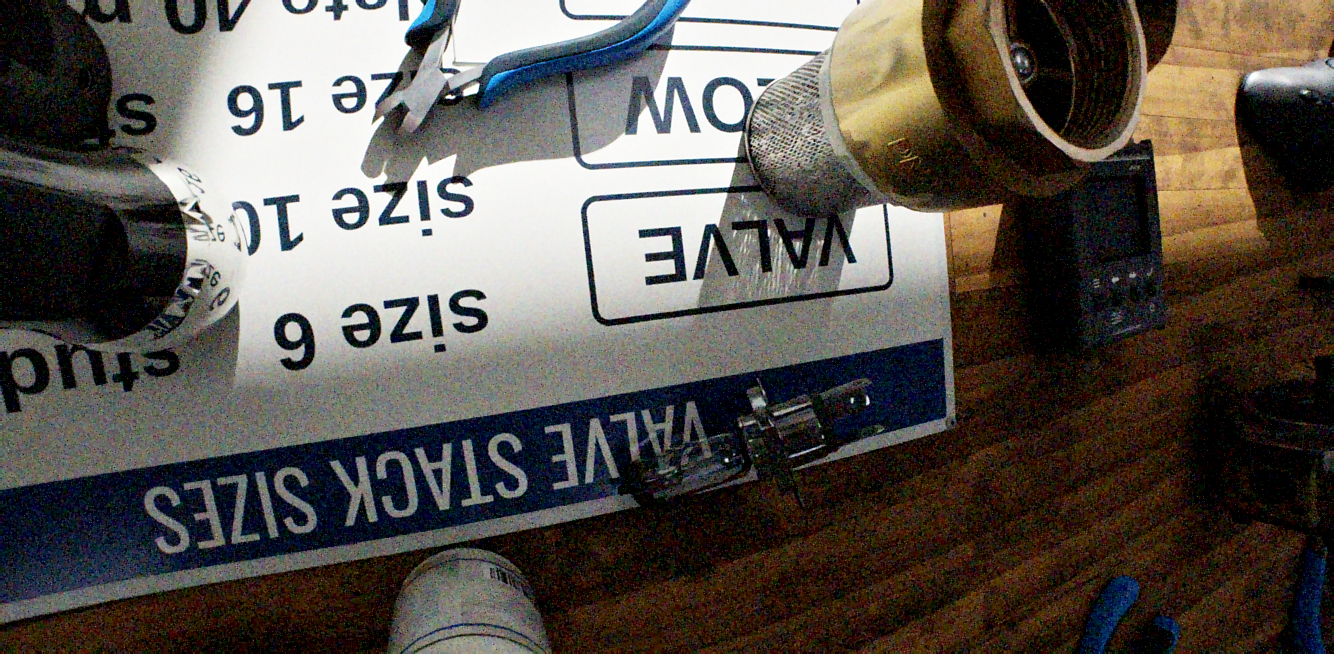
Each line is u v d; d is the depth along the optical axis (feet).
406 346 0.630
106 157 0.367
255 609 0.597
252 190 0.566
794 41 0.750
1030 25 0.507
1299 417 0.985
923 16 0.408
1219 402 1.143
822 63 0.584
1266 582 1.299
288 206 0.580
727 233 0.738
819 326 0.788
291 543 0.601
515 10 0.638
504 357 0.664
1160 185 1.035
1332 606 1.433
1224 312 1.140
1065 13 0.458
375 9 0.590
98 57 0.492
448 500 0.654
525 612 0.561
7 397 0.503
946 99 0.417
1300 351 1.271
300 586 0.612
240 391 0.576
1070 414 0.979
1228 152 1.113
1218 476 1.144
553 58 0.613
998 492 0.932
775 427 0.627
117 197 0.345
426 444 0.643
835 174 0.611
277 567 0.598
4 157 0.265
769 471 0.661
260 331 0.579
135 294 0.374
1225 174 1.113
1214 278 1.119
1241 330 1.170
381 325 0.620
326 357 0.603
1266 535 1.280
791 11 0.746
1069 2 0.449
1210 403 1.144
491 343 0.659
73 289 0.323
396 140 0.592
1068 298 0.848
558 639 0.713
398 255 0.621
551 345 0.680
